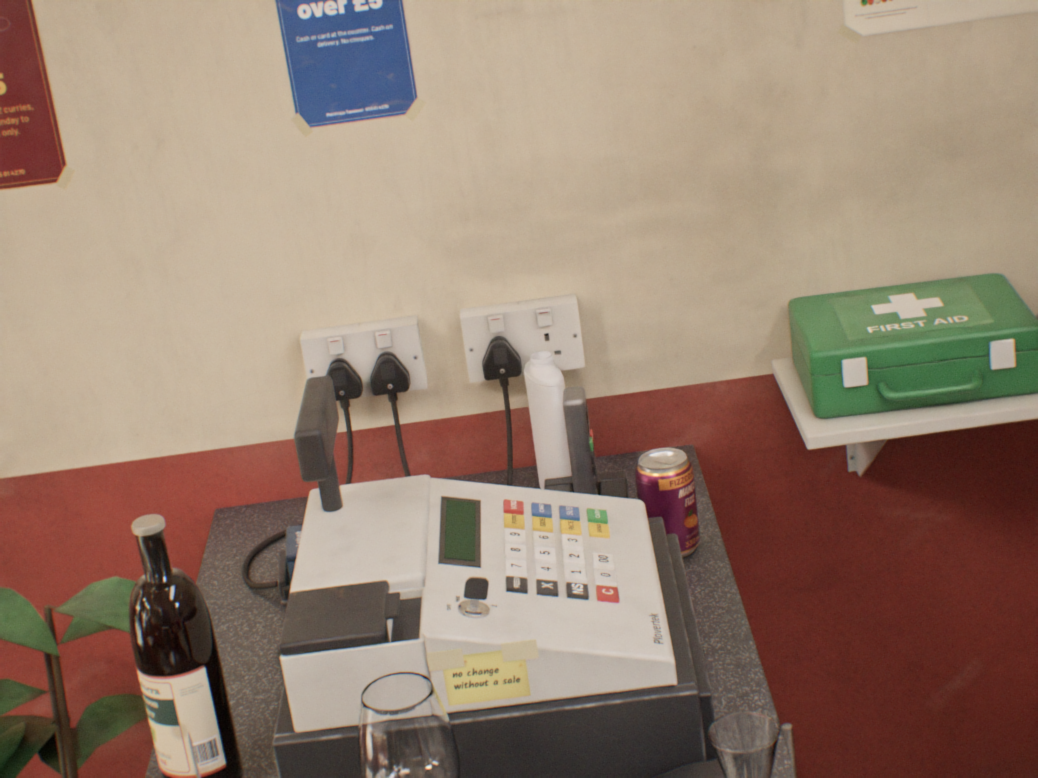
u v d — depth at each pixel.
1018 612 2.538
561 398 2.259
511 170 2.288
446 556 1.808
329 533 1.872
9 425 2.381
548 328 2.325
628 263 2.337
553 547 1.859
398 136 2.267
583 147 2.281
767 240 2.333
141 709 2.332
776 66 2.255
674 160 2.292
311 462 1.821
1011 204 2.329
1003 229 2.341
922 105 2.279
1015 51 2.260
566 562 1.827
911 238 2.340
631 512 1.960
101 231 2.295
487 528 1.882
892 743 2.604
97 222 2.290
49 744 2.375
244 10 2.205
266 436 2.401
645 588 1.804
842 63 2.257
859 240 2.338
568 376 2.388
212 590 2.212
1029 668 2.570
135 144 2.257
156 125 2.250
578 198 2.304
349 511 1.914
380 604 1.714
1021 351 2.163
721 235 2.329
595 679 1.688
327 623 1.694
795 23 2.237
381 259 2.322
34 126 2.243
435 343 2.365
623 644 1.696
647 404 2.406
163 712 1.756
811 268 2.349
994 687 2.579
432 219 2.306
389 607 1.708
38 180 2.267
